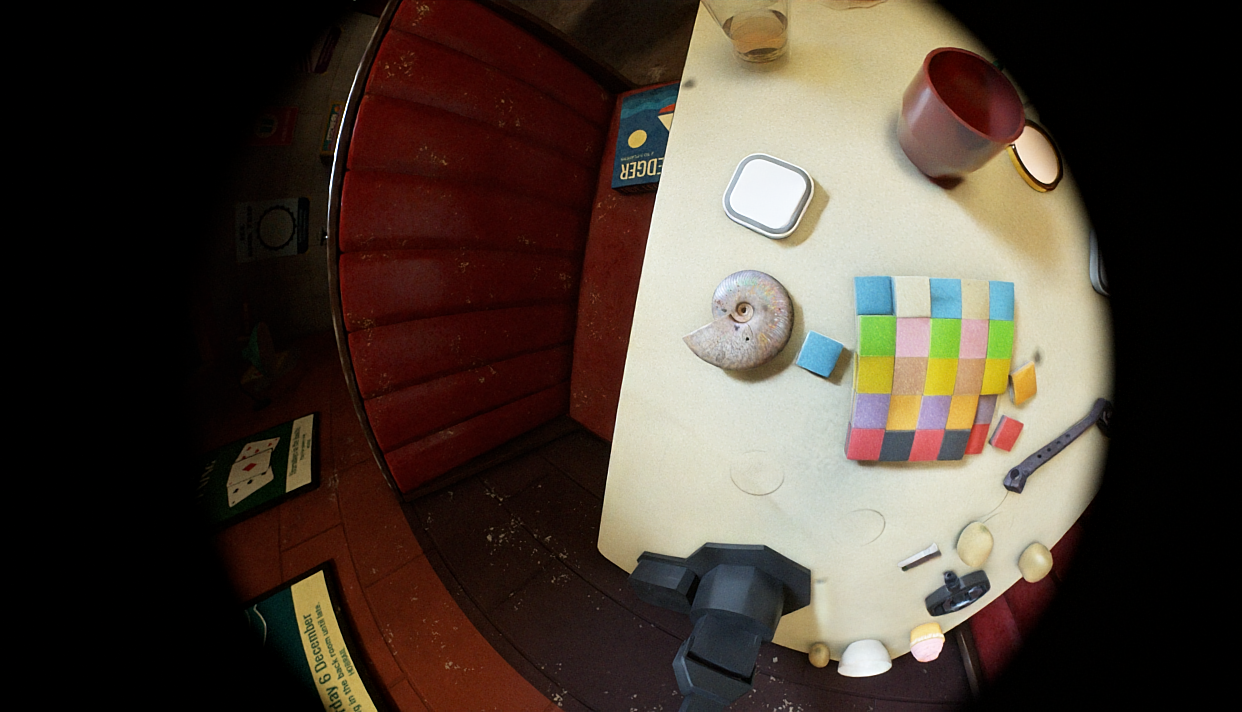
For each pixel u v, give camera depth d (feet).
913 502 0.517
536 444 2.426
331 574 0.572
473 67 0.665
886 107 0.294
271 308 1.926
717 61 0.476
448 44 0.462
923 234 0.381
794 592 0.797
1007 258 0.225
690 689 0.455
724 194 0.621
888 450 0.517
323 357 2.578
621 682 0.769
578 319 2.389
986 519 0.325
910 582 0.511
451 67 0.572
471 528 1.467
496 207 1.355
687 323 0.825
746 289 0.647
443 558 1.162
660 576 1.080
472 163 1.063
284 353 2.099
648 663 0.897
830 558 0.715
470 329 1.560
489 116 0.972
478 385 1.767
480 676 0.591
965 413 0.365
